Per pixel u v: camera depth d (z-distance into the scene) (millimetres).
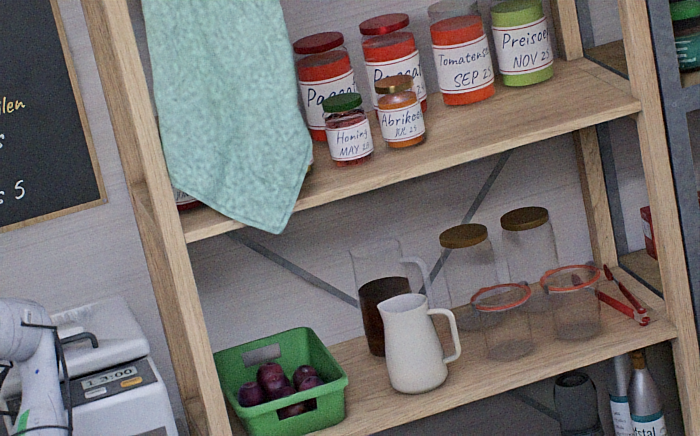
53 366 2853
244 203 3149
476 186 3704
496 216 3733
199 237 3159
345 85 3416
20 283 3512
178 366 3576
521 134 3270
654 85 3303
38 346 2862
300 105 3565
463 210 3711
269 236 3618
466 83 3463
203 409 3272
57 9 3385
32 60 3397
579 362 3412
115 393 3114
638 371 3518
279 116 3093
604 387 3899
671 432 3970
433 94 3599
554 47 3671
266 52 3073
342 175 3263
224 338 3649
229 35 3064
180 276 3165
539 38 3490
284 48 3064
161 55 3033
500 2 3617
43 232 3498
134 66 3050
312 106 3427
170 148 3083
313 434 3343
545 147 3722
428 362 3377
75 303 3551
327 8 3529
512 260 3767
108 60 3387
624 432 3649
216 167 3106
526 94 3478
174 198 3128
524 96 3469
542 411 3855
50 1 3378
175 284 3167
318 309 3685
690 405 3494
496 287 3503
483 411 3839
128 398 3115
